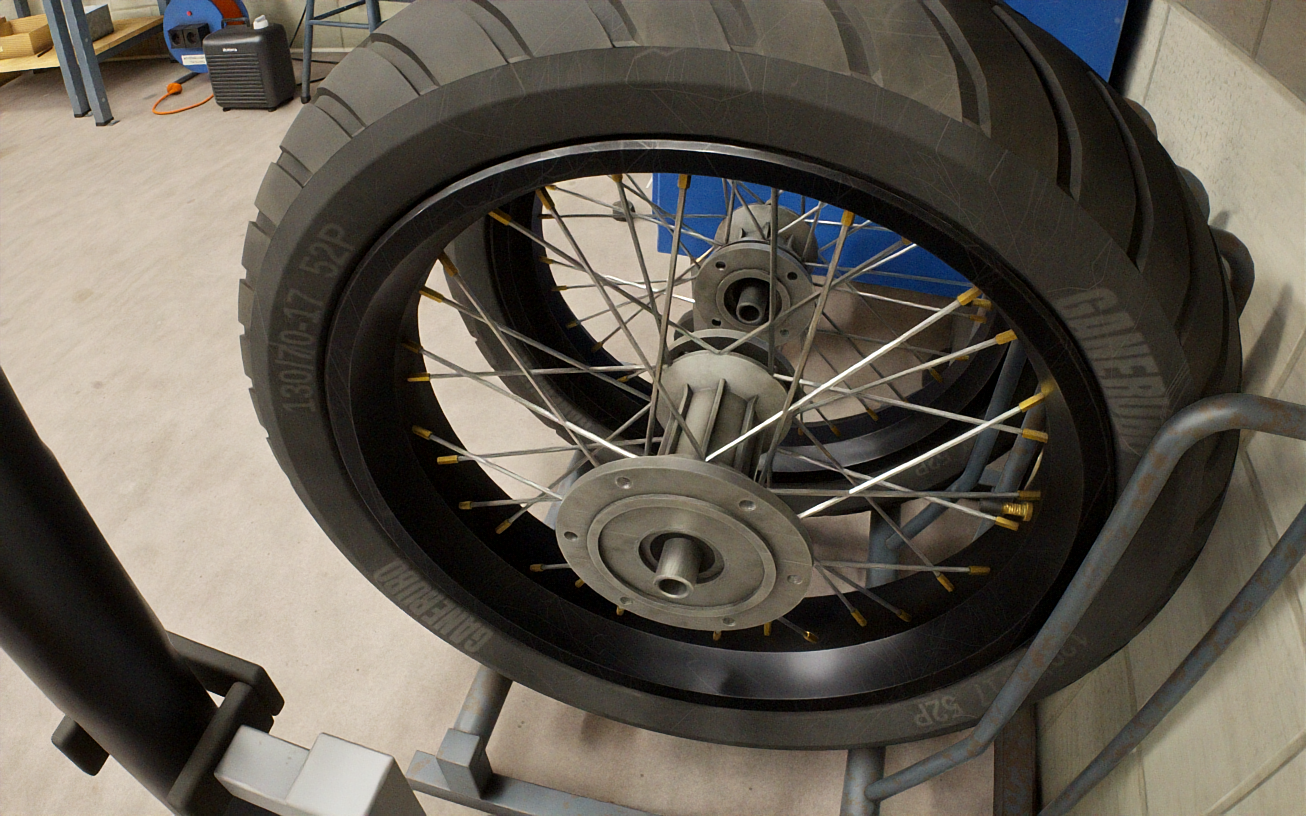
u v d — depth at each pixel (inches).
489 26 11.86
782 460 31.84
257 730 10.77
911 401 29.75
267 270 15.77
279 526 36.24
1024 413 26.14
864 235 35.16
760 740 24.14
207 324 48.60
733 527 16.31
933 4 10.73
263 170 66.23
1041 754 27.06
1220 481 13.71
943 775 27.31
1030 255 11.80
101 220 60.65
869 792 22.96
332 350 17.60
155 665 9.50
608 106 11.89
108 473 38.48
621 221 57.85
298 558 34.86
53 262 55.64
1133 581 15.70
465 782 24.81
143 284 52.53
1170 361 11.97
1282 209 16.66
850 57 10.59
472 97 12.11
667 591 17.32
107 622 8.55
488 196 14.01
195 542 35.29
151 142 73.49
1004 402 24.97
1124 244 11.03
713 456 17.19
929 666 20.79
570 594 25.02
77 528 8.06
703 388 20.22
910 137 10.82
